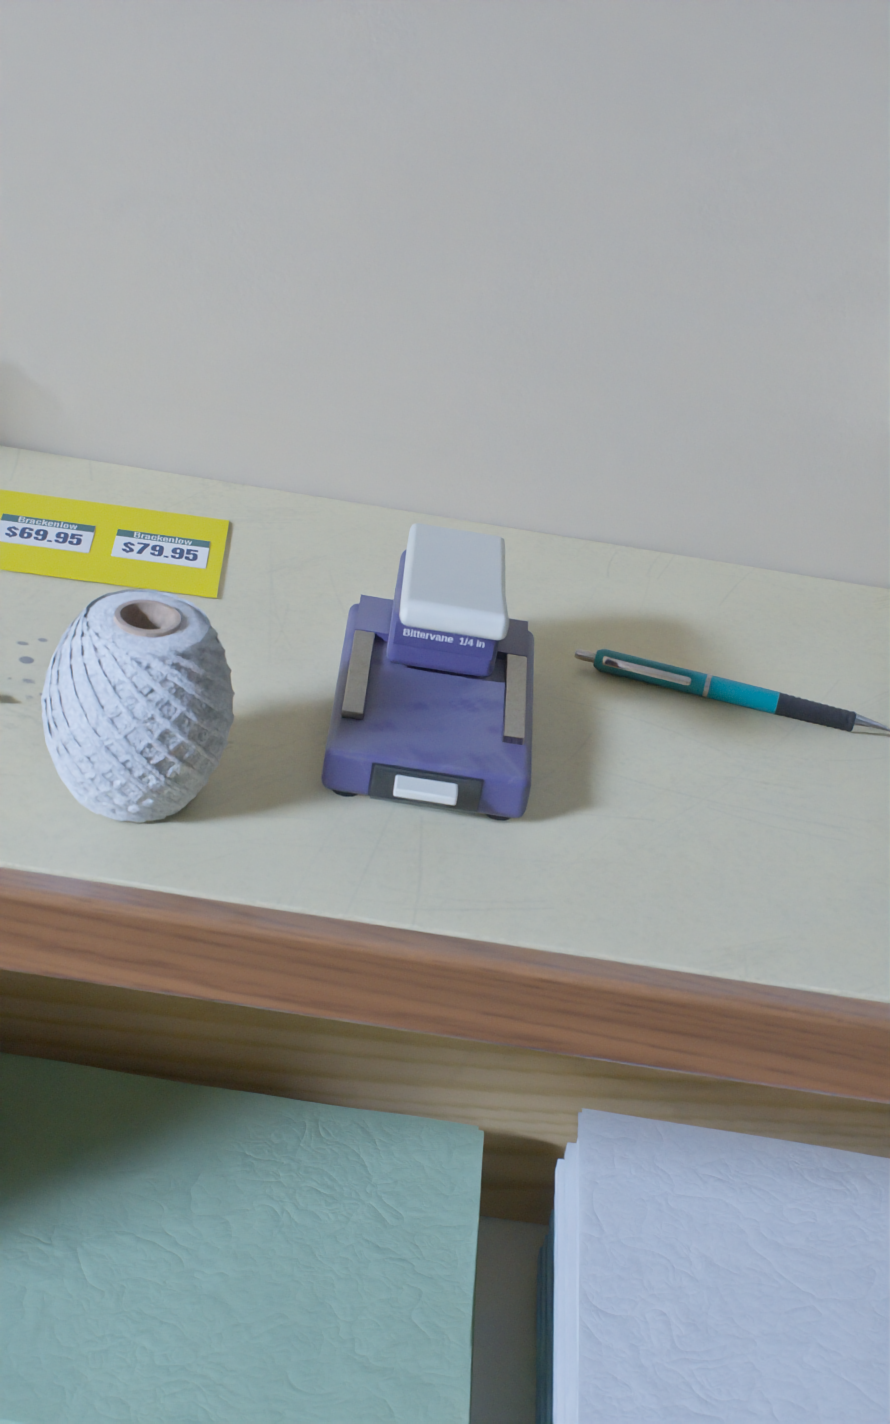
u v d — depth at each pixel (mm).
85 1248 1114
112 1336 1069
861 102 996
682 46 987
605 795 911
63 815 841
